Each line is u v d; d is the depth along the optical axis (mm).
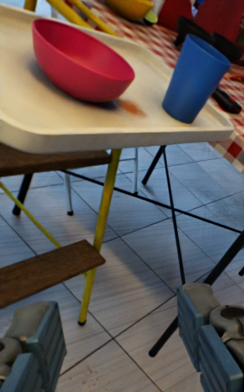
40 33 349
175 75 447
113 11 784
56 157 573
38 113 308
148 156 1975
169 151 2167
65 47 383
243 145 651
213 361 86
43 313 109
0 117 250
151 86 516
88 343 1007
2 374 79
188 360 1156
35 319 104
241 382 78
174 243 1551
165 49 803
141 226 1508
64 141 286
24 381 79
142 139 369
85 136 300
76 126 327
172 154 2161
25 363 83
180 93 452
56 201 1332
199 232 1721
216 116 561
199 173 2182
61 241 1212
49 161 556
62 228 1255
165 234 1561
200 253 1606
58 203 1331
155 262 1398
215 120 563
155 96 496
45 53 320
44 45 315
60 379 898
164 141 406
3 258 1046
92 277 897
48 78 362
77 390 902
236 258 1740
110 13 758
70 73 326
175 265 1452
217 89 733
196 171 2178
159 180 1857
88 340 1013
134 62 550
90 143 312
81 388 910
